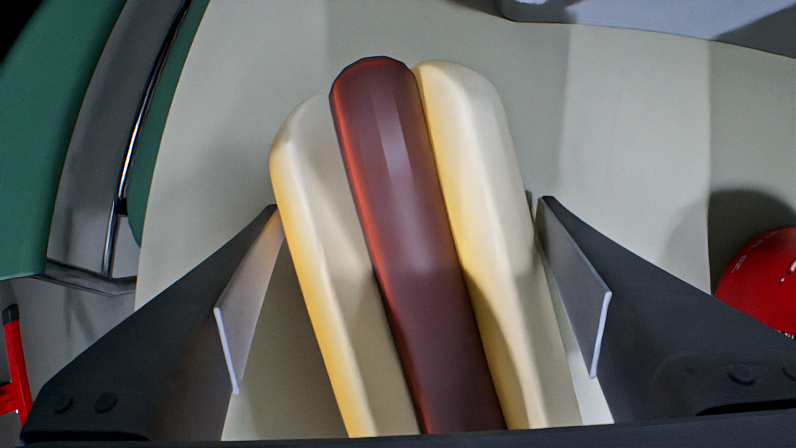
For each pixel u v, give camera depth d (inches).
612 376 4.28
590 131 6.81
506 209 5.31
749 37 6.25
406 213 5.13
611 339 4.27
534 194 6.88
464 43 6.26
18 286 28.02
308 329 6.75
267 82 5.89
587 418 7.65
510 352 5.75
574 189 6.95
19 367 28.51
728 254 7.48
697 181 7.19
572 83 6.62
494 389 5.97
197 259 6.25
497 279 5.51
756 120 7.12
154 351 2.93
